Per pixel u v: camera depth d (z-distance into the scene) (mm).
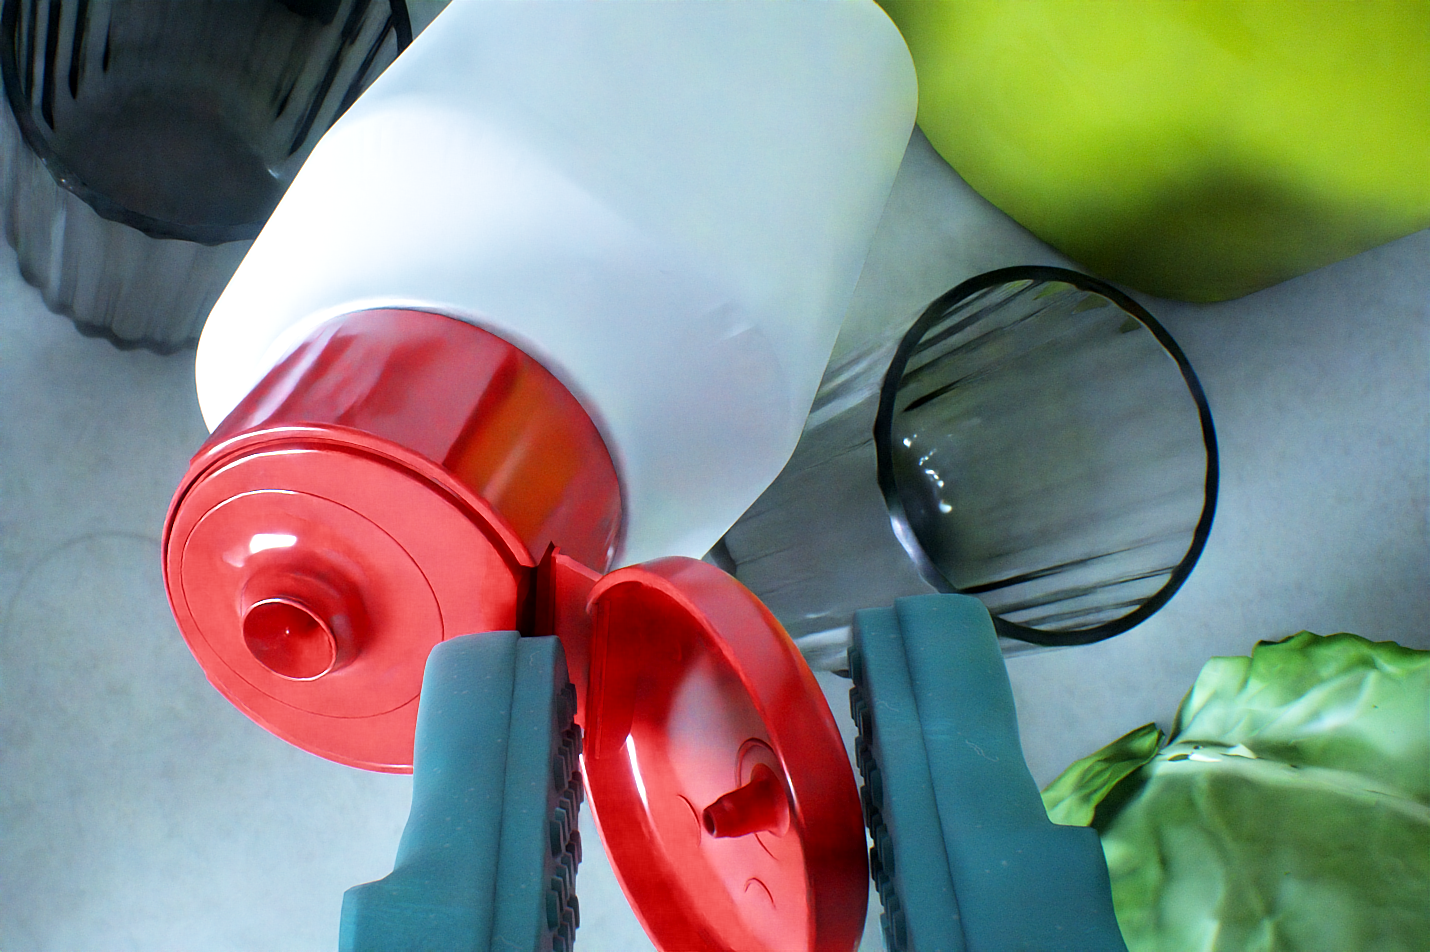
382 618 185
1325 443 478
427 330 192
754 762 169
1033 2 398
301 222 209
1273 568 468
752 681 153
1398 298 492
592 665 179
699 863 181
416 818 152
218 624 192
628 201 202
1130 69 386
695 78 228
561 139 203
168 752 401
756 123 228
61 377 410
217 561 188
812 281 215
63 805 395
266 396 186
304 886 403
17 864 390
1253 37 353
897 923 138
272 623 187
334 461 178
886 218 460
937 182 465
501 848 147
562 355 195
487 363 190
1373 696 373
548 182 200
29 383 409
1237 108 375
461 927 138
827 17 258
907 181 463
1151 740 394
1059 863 137
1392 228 399
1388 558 477
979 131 443
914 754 151
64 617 402
